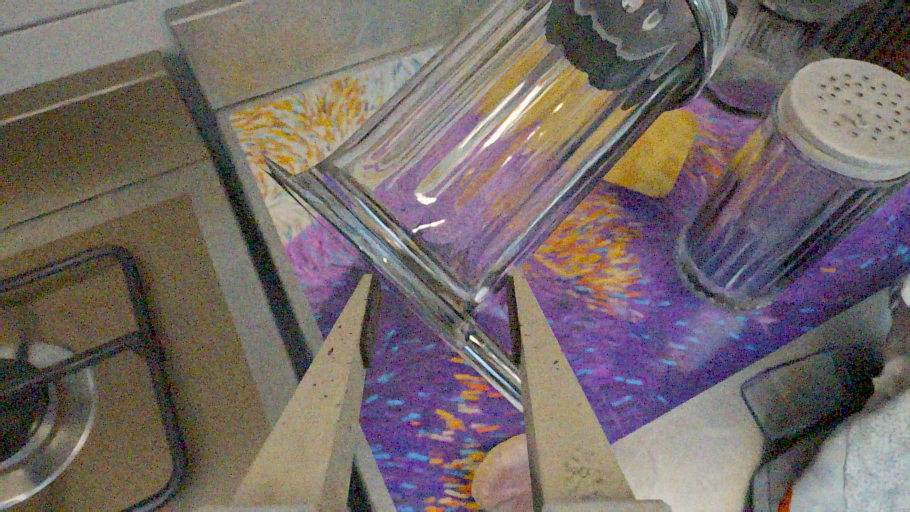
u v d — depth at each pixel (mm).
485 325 399
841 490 304
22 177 449
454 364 384
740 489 349
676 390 378
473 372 382
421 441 358
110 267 462
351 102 503
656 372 384
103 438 394
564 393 141
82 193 487
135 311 426
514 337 164
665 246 435
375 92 510
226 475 384
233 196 556
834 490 305
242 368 422
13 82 423
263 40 465
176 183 506
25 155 436
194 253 470
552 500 117
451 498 342
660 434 365
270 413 406
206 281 457
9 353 421
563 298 411
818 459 317
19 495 373
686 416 371
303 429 134
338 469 135
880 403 325
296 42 481
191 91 498
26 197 465
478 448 357
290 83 511
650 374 383
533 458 137
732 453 360
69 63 431
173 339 432
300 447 130
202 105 515
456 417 366
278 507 113
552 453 126
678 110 492
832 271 426
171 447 378
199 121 526
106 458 388
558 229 440
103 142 458
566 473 122
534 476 135
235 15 437
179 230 481
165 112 463
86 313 441
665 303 410
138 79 432
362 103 503
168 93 451
